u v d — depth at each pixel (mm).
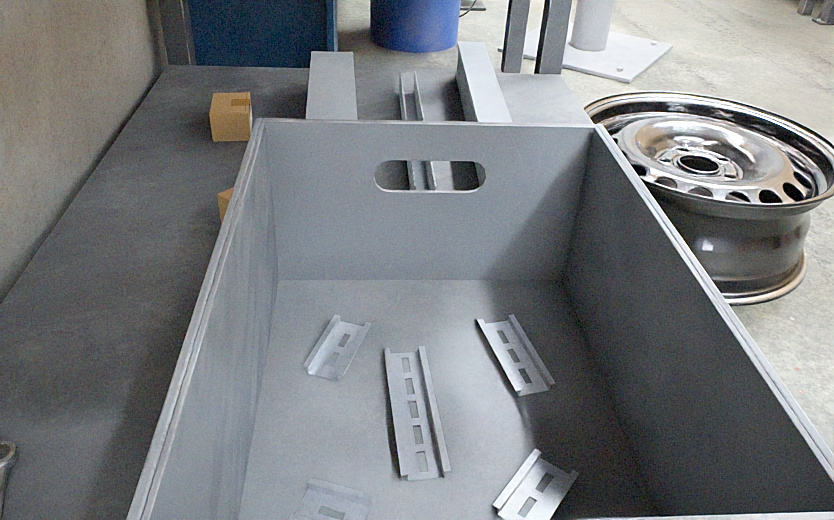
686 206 1019
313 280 664
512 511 460
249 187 487
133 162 857
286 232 631
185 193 800
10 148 684
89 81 881
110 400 531
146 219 749
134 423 514
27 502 454
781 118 1259
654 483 469
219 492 387
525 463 485
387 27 2032
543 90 1137
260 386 541
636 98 1319
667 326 449
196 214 763
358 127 577
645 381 484
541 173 614
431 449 500
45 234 759
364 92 1090
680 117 1273
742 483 360
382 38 2063
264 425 512
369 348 587
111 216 751
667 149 1235
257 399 526
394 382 545
